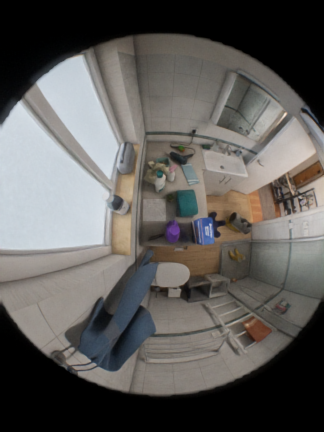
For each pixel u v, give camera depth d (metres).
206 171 1.080
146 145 1.085
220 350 0.227
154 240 0.891
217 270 1.638
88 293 0.177
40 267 0.111
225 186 1.401
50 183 0.181
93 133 0.329
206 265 1.664
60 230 0.232
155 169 0.955
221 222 1.630
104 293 0.251
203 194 0.970
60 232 0.232
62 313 0.072
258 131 0.517
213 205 1.871
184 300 1.256
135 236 0.747
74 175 0.286
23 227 0.093
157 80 0.340
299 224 0.569
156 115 0.730
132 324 0.169
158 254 1.711
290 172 1.183
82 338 0.052
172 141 1.099
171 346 0.405
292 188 1.190
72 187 0.285
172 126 0.871
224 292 1.236
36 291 0.053
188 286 1.323
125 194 0.608
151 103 0.585
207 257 1.692
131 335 0.130
